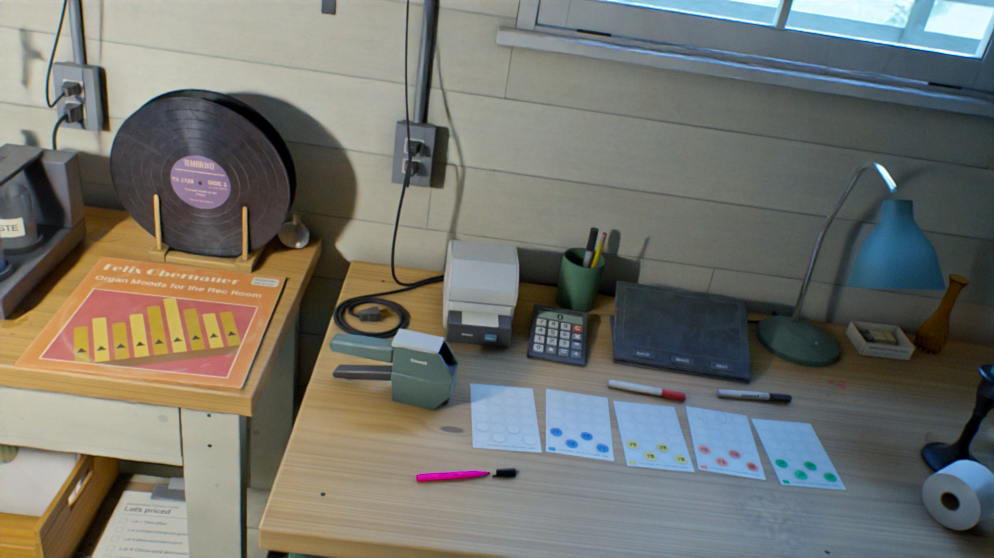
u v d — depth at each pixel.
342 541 1.044
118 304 1.326
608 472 1.215
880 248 1.311
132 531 1.687
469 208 1.605
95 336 1.247
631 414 1.340
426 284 1.599
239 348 1.272
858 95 1.448
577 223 1.616
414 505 1.106
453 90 1.494
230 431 1.271
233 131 1.350
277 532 1.039
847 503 1.229
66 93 1.429
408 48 1.457
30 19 1.445
